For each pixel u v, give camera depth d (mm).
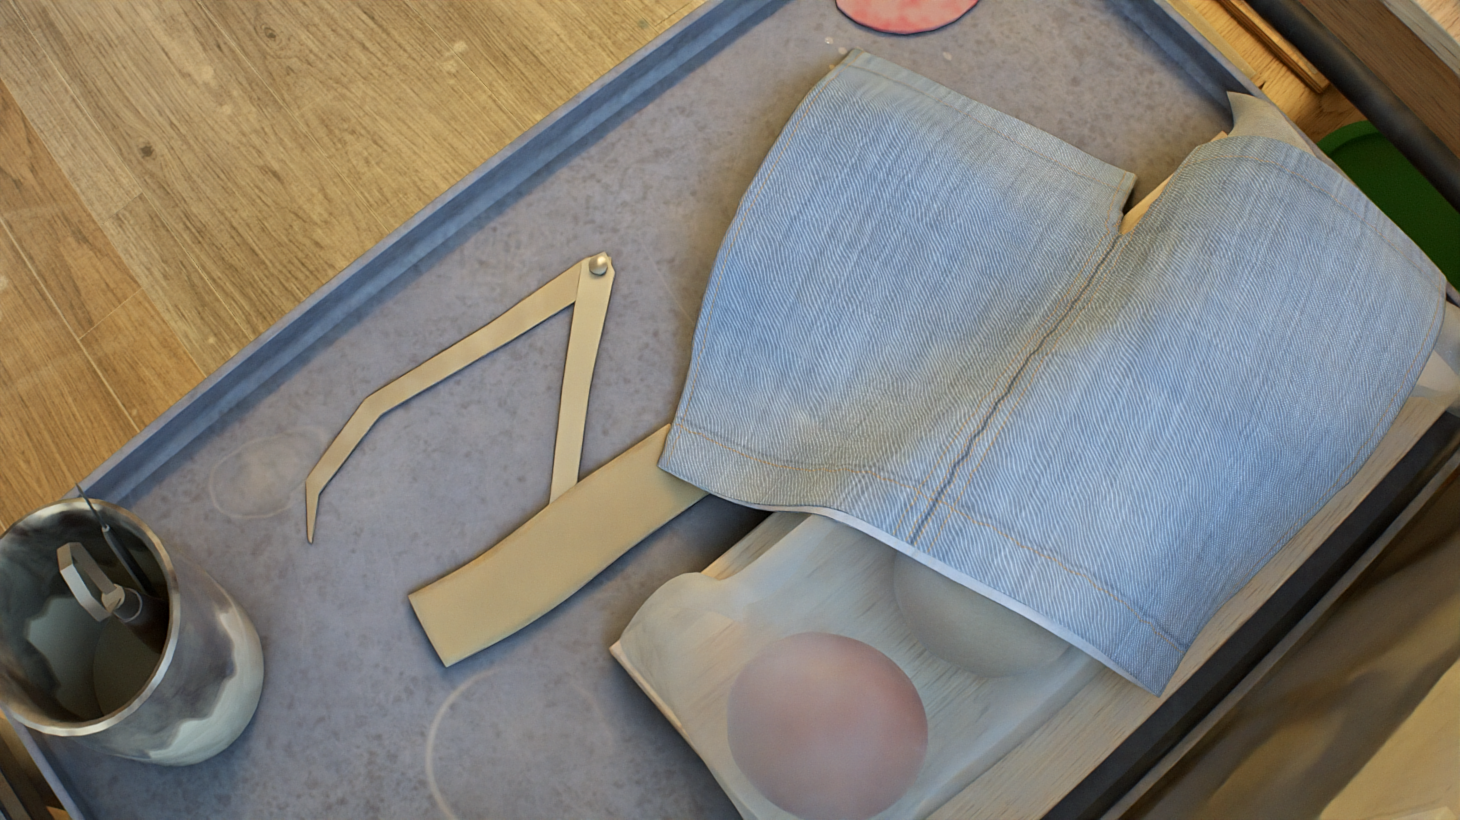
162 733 648
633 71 828
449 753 731
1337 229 705
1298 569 749
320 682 743
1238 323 677
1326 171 728
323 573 760
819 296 751
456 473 775
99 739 623
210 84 1791
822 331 747
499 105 1768
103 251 1723
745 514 765
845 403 732
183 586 634
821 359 744
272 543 765
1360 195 727
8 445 1650
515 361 793
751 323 757
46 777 706
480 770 728
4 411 1663
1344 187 725
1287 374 673
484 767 728
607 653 745
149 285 1708
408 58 1792
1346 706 974
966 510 660
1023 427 669
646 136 832
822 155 776
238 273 1709
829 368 742
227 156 1758
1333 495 691
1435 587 1065
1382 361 687
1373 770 746
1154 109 832
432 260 812
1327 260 696
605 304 797
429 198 1732
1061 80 839
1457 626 871
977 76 840
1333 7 919
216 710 680
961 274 753
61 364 1679
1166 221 728
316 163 1751
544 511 760
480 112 1765
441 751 731
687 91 840
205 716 671
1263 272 689
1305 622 718
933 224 763
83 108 1788
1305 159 730
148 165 1758
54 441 1650
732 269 761
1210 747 1389
